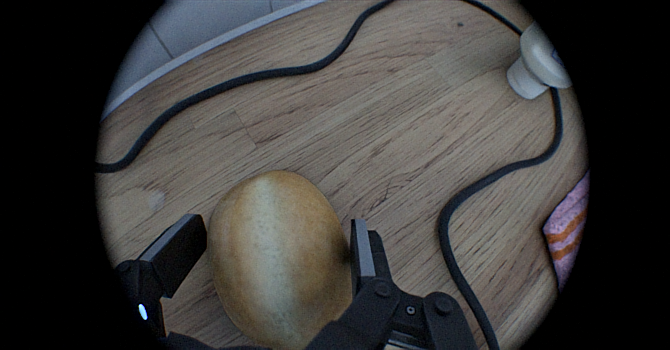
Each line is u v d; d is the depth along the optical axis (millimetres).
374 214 151
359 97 177
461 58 202
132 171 143
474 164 170
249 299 86
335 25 198
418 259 145
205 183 147
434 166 166
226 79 171
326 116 169
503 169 164
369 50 193
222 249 94
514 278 147
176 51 162
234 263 89
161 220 136
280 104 169
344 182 156
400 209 154
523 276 147
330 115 170
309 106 171
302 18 198
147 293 70
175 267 86
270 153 157
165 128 155
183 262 92
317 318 92
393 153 166
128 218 134
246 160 154
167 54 159
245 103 166
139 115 156
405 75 188
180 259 90
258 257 92
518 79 188
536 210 164
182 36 155
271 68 178
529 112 192
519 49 220
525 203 164
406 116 176
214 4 150
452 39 209
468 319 136
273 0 179
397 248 146
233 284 89
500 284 145
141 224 134
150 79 163
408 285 140
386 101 178
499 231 156
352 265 94
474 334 133
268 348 51
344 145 164
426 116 178
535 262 151
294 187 111
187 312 122
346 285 102
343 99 175
